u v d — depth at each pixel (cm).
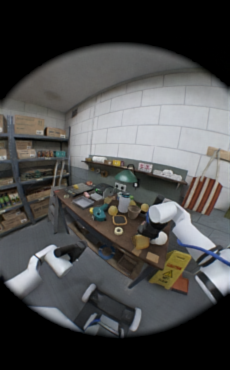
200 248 13.8
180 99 49.1
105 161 97.5
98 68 47.7
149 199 92.4
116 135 95.7
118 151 100.4
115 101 81.6
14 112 70.1
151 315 42.4
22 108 76.9
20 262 62.0
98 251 95.9
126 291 66.5
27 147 91.4
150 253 41.5
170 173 63.8
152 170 82.5
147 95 62.0
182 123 56.3
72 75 52.8
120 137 93.7
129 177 60.3
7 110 60.1
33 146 121.4
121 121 86.8
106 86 75.6
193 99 43.4
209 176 56.0
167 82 47.5
